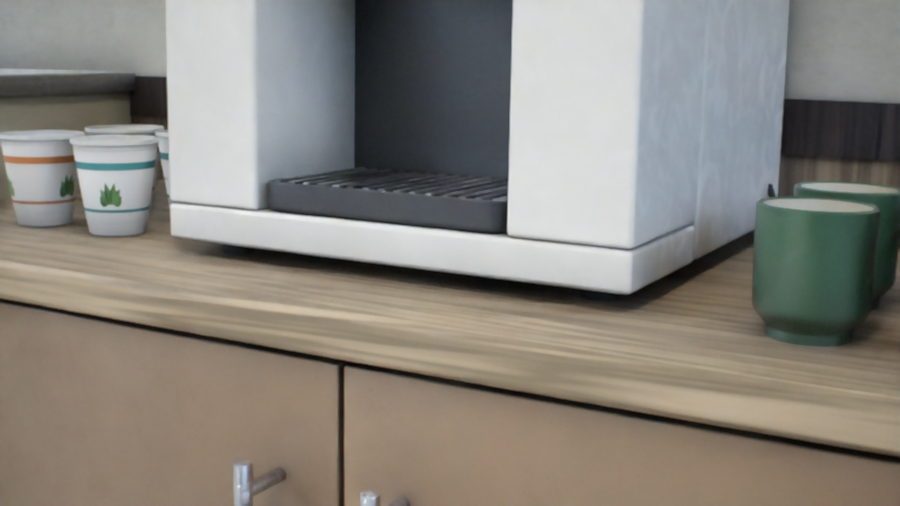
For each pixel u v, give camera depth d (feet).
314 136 2.826
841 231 1.950
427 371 2.131
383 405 2.231
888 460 1.773
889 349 2.005
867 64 3.214
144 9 4.517
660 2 2.213
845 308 1.981
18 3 4.870
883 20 3.175
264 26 2.609
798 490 1.846
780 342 2.044
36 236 3.030
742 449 1.884
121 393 2.590
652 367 1.908
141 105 4.573
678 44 2.336
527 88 2.267
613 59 2.169
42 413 2.738
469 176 2.782
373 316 2.191
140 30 4.544
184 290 2.410
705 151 2.583
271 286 2.449
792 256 1.981
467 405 2.136
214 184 2.703
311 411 2.322
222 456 2.463
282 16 2.664
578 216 2.253
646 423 1.962
